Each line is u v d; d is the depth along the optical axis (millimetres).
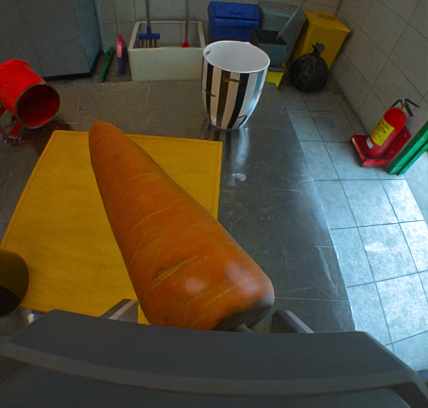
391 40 1349
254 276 112
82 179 370
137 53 1559
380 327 1047
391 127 1309
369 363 51
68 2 1237
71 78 1752
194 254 114
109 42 1918
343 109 1841
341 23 1704
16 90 353
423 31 1102
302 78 1765
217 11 1568
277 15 1604
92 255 314
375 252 1247
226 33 1672
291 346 60
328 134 1665
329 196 1401
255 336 65
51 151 392
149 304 111
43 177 366
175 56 1618
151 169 166
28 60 1488
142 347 55
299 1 1770
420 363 959
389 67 1415
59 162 382
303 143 1591
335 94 1936
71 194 356
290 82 1941
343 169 1517
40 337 50
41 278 290
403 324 1057
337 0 1755
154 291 109
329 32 1690
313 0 1762
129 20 1789
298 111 1754
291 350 58
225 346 59
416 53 1185
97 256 315
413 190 1501
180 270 109
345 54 1845
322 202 1375
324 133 1665
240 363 52
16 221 324
